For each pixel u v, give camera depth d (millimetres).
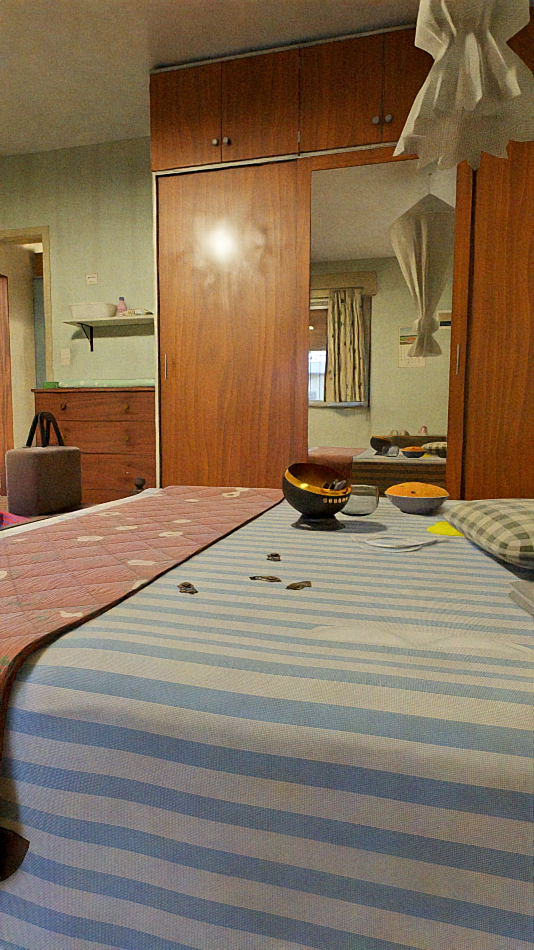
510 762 427
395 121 2550
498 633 658
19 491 1664
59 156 3730
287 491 1287
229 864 492
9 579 849
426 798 436
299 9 2455
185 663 546
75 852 534
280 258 2792
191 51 2737
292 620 698
